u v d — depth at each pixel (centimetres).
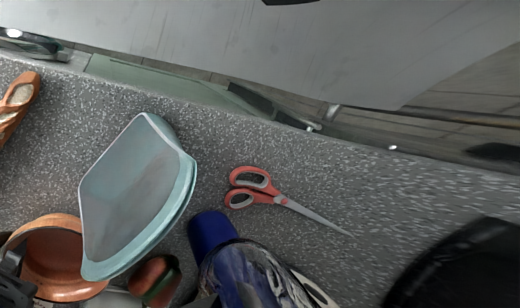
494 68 118.7
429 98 121.8
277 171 38.3
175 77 103.6
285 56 42.4
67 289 39.9
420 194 37.6
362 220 39.2
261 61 43.0
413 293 40.4
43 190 41.4
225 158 38.2
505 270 38.4
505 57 117.8
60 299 38.7
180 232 41.8
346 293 42.3
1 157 40.5
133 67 101.9
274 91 124.6
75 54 105.3
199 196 40.0
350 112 124.5
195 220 39.4
